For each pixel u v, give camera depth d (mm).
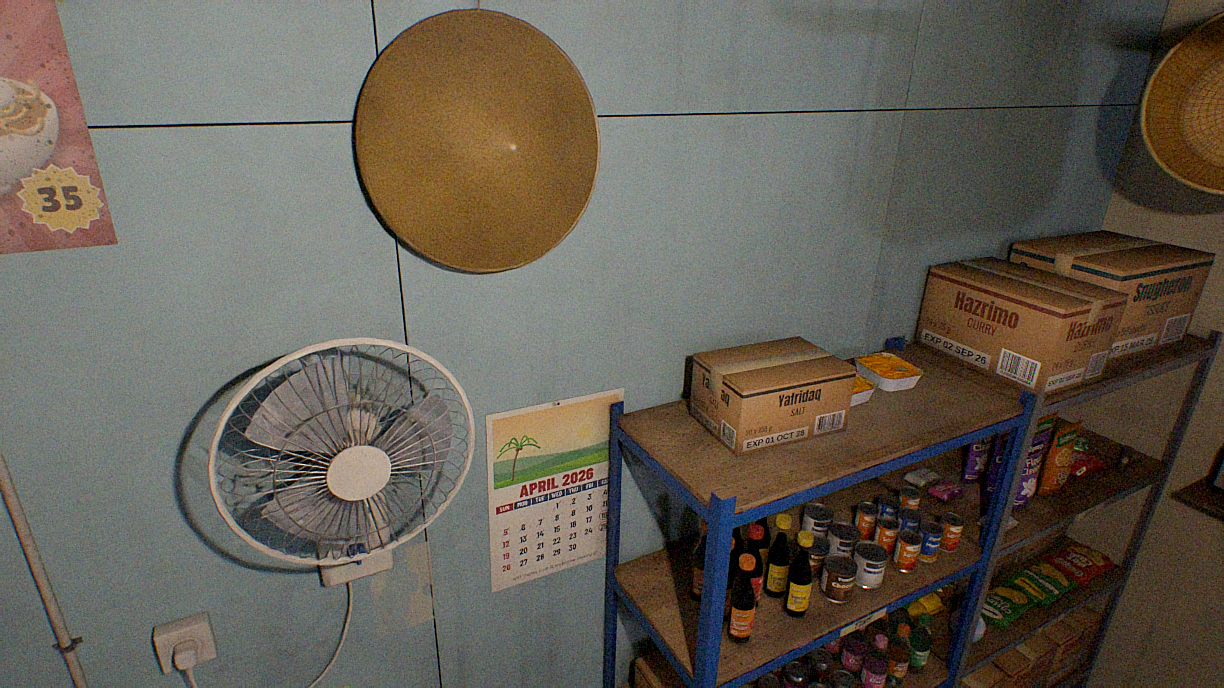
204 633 1224
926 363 1821
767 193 1534
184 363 1086
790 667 1793
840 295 1768
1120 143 2142
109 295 1006
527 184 1106
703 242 1496
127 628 1189
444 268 1235
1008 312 1677
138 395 1070
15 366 982
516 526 1516
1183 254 1863
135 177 972
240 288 1087
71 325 997
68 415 1034
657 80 1310
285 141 1046
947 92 1695
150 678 1240
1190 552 2189
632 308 1466
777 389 1349
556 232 1241
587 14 1201
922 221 1819
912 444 1432
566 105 1156
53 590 1110
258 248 1079
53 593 1101
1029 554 2350
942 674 1919
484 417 1384
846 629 1544
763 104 1446
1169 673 2303
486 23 1096
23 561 1074
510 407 1405
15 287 950
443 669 1564
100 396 1046
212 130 996
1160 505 2242
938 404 1603
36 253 948
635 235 1406
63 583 1114
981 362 1764
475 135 1044
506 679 1672
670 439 1431
